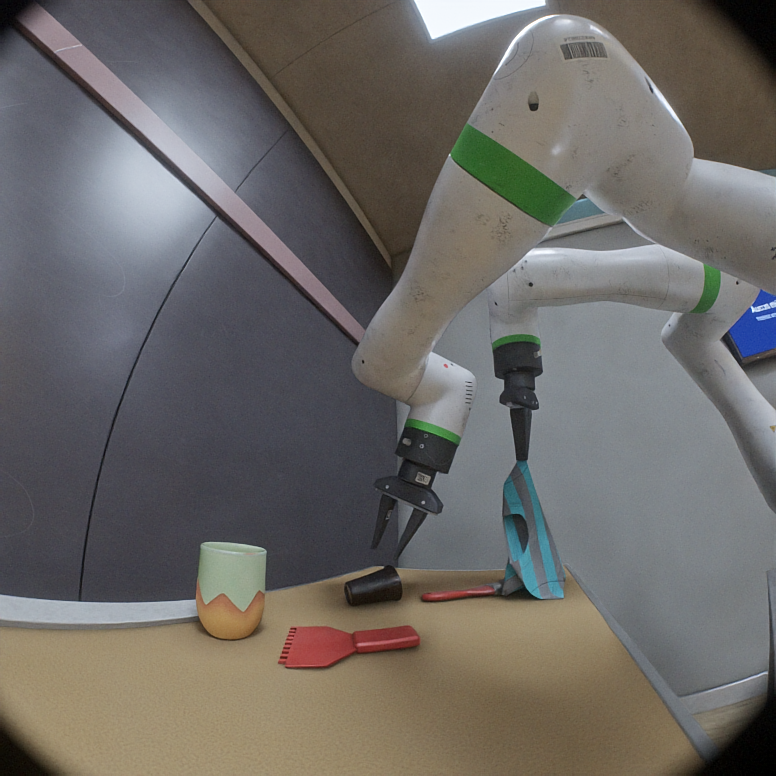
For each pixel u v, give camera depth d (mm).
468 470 1160
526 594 374
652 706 65
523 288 404
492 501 1053
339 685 163
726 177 100
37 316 255
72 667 85
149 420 413
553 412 1075
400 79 961
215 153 626
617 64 82
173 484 425
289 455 719
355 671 187
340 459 924
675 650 430
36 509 213
